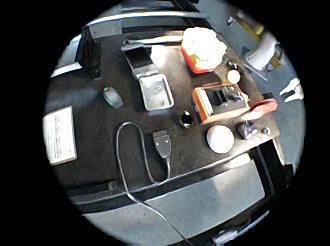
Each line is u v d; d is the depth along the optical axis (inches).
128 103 19.11
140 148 17.01
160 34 26.66
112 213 30.30
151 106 19.49
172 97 20.92
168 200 34.34
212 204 35.79
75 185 13.66
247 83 25.75
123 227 29.36
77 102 17.64
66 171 13.99
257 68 39.08
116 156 15.75
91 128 16.71
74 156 14.79
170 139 18.22
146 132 17.97
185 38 18.33
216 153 18.69
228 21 76.79
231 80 24.32
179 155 17.61
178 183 21.26
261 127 22.11
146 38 25.37
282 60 78.92
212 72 24.84
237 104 18.58
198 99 18.11
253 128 21.24
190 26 39.53
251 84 25.91
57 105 16.80
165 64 23.37
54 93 17.35
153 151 17.17
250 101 23.94
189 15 32.28
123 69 21.29
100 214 29.46
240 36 76.53
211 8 88.38
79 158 14.99
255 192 39.23
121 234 28.35
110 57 21.84
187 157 17.70
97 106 18.03
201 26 35.68
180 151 17.84
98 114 17.62
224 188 38.22
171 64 23.63
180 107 20.49
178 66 23.75
